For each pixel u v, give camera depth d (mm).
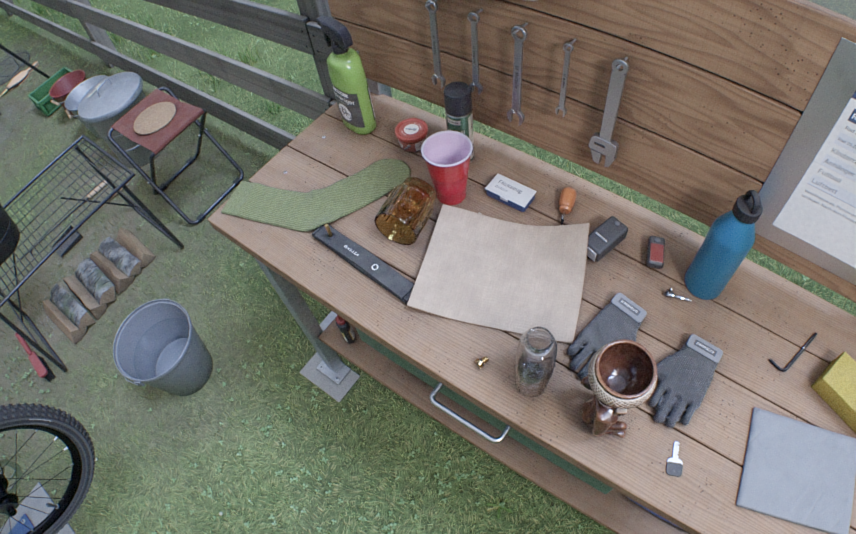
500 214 982
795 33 538
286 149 1123
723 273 781
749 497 671
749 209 688
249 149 2304
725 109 681
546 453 853
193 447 1573
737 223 709
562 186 1010
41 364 1698
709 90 676
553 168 1037
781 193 716
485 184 1025
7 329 1867
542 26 769
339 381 1665
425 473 1499
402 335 862
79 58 3005
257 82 1814
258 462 1540
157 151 1745
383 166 1059
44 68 3011
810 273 784
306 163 1094
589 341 814
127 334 1566
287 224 1000
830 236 707
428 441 1552
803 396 747
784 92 603
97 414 1647
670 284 877
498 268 914
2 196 2328
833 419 720
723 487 688
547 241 927
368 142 1113
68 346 1805
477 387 805
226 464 1540
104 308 1866
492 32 838
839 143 597
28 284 1988
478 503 1424
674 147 789
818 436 704
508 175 1034
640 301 864
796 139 638
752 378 773
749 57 601
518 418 774
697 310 846
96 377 1726
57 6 2589
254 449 1564
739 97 653
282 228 1002
